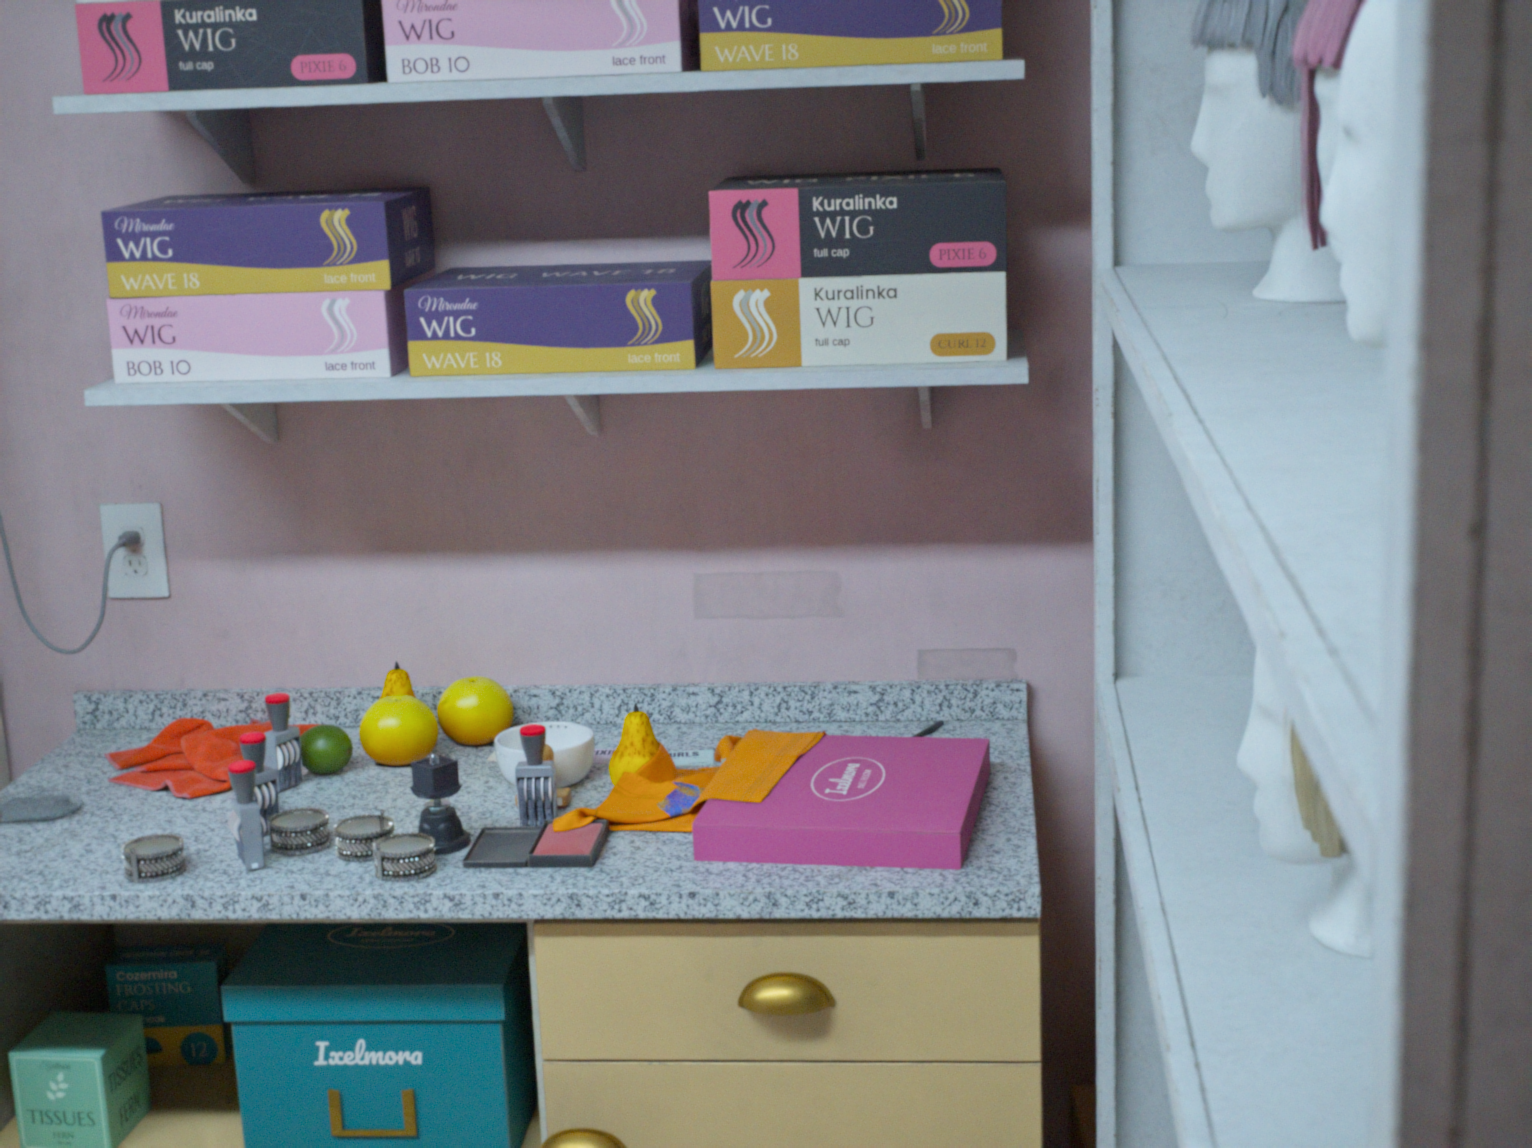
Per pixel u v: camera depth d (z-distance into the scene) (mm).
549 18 2486
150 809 2682
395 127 2804
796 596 2900
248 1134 2578
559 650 2945
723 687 2916
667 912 2369
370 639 2964
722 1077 2430
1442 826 612
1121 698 2185
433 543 2926
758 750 2657
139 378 2625
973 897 2335
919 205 2501
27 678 3019
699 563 2901
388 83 2516
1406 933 620
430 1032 2533
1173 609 2238
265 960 2598
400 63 2511
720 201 2516
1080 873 2954
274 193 2768
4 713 3034
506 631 2945
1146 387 1514
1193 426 1307
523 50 2496
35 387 2923
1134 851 1785
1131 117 2130
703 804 2552
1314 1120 1341
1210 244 2151
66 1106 2641
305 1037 2545
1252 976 1545
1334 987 1522
